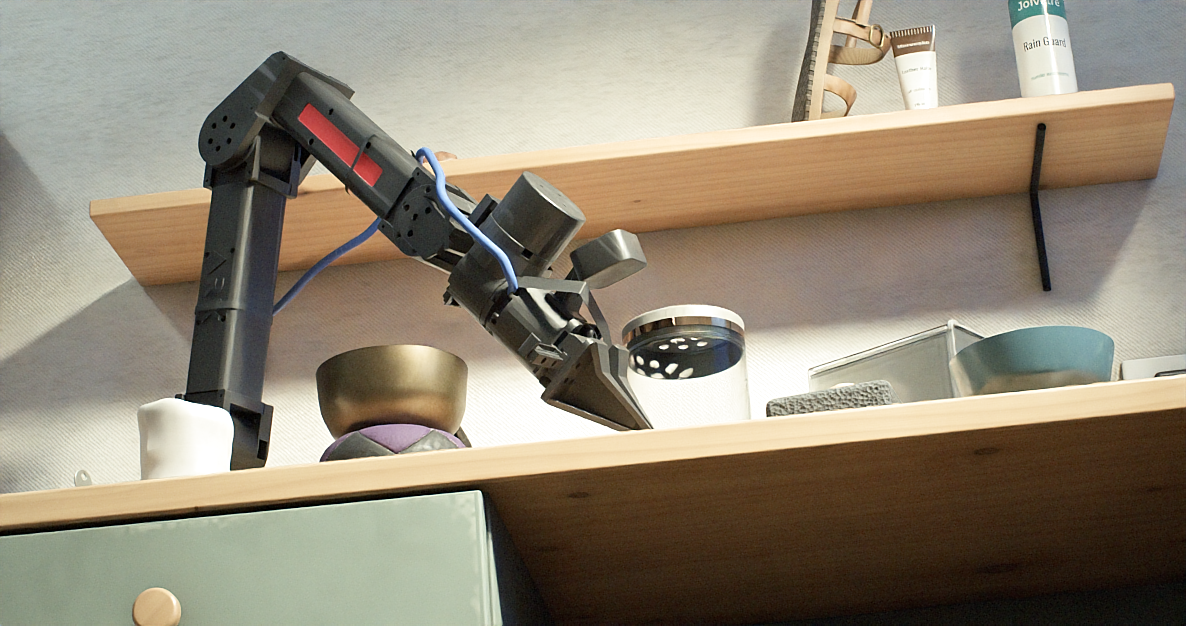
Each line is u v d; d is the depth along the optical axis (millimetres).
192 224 2257
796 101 2313
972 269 2305
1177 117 2342
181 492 1765
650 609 2093
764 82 2399
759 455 1735
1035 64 2257
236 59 2467
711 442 1740
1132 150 2256
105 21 2500
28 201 2432
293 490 1757
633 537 1895
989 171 2277
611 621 2120
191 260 2332
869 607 2140
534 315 1879
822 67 2256
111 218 2232
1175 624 2125
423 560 1730
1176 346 2257
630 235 1885
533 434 2288
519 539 1879
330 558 1738
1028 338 1764
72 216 2420
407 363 1866
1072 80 2255
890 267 2314
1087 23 2388
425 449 1841
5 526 1770
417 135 2415
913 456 1762
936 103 2272
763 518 1874
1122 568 2086
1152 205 2311
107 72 2477
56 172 2440
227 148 2088
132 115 2456
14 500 1776
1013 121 2182
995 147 2229
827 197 2305
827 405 1783
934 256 2314
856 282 2312
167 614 1703
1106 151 2254
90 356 2362
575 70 2424
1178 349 2256
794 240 2334
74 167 2440
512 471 1746
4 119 2469
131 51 2483
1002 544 1989
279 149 2113
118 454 2322
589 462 1743
